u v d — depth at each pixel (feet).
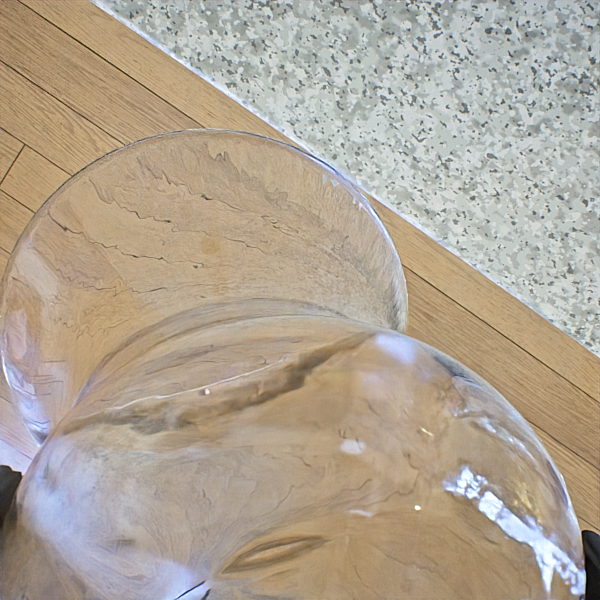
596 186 1.062
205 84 4.809
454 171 1.091
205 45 1.078
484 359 5.277
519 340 5.167
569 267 1.120
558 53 0.997
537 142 1.052
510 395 5.360
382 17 1.019
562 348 5.134
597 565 0.442
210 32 1.069
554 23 0.982
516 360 5.235
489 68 1.022
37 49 4.907
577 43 0.987
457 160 1.083
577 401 5.284
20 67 4.981
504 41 1.003
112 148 5.111
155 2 1.065
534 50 1.001
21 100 5.081
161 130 4.994
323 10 1.029
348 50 1.046
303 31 1.046
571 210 1.083
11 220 5.496
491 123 1.052
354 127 1.090
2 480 0.463
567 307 1.147
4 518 0.456
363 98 1.070
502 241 1.122
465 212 1.114
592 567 0.444
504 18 0.991
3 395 6.227
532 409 5.376
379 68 1.049
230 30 1.063
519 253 1.125
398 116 1.072
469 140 1.068
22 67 4.979
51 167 5.255
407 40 1.026
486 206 1.104
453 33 1.011
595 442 5.397
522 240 1.116
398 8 1.010
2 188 5.397
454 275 5.053
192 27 1.071
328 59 1.056
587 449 5.434
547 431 5.430
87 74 4.920
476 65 1.023
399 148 1.091
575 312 1.148
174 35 1.080
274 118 1.106
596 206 1.074
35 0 4.769
